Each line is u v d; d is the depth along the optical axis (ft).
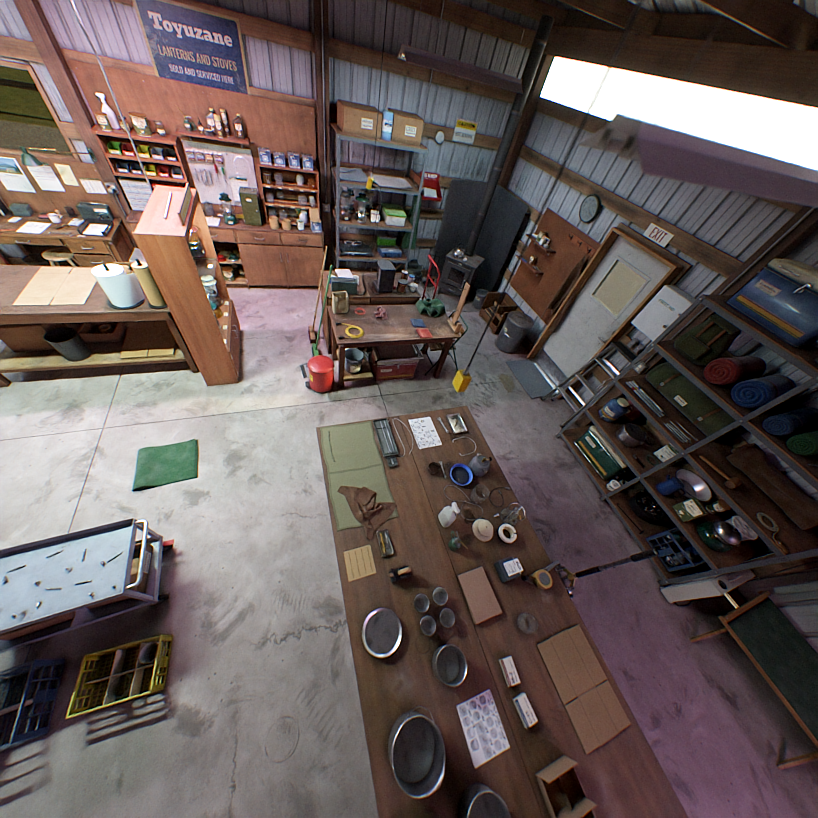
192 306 8.928
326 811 5.773
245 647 7.013
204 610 7.291
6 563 5.773
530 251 15.566
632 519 10.709
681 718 7.698
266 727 6.300
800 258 7.601
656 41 9.193
